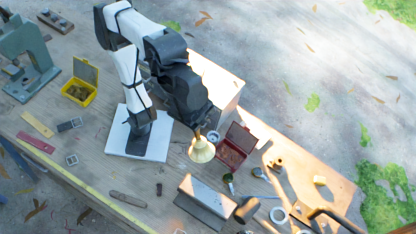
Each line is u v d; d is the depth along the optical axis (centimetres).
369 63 269.3
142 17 62.0
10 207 165.7
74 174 97.3
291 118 226.9
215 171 108.3
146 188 101.2
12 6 206.6
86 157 99.8
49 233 166.7
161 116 108.5
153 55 57.4
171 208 101.0
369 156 233.1
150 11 231.8
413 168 240.8
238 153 111.9
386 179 230.2
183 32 231.4
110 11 63.2
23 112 99.6
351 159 228.0
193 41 230.5
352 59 265.2
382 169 231.5
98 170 99.4
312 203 112.9
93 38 114.9
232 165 108.9
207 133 112.2
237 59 233.8
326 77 249.3
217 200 94.9
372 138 239.7
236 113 117.7
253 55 238.9
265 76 234.4
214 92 101.8
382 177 229.8
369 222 214.6
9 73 97.2
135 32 60.2
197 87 60.2
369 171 228.5
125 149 100.8
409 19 313.4
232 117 116.7
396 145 243.9
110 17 64.3
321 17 275.4
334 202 115.2
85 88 106.7
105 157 101.3
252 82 229.6
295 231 108.0
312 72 247.4
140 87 84.9
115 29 66.4
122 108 106.2
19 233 162.8
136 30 59.7
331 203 114.7
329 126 232.9
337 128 234.2
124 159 102.5
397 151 242.1
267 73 235.9
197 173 106.6
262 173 110.6
